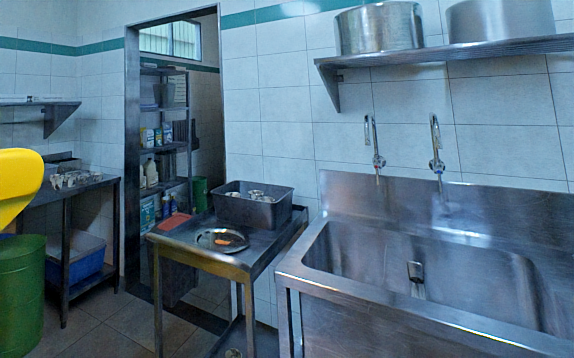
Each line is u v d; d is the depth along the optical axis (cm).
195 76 462.7
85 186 216.3
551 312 90.8
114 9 272.5
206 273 256.0
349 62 129.5
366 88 153.1
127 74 256.4
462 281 116.0
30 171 93.7
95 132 271.8
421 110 139.6
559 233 111.3
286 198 149.0
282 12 181.8
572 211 110.0
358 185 149.2
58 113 255.2
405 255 126.7
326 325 98.5
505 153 122.8
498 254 111.3
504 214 119.7
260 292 174.6
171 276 215.0
